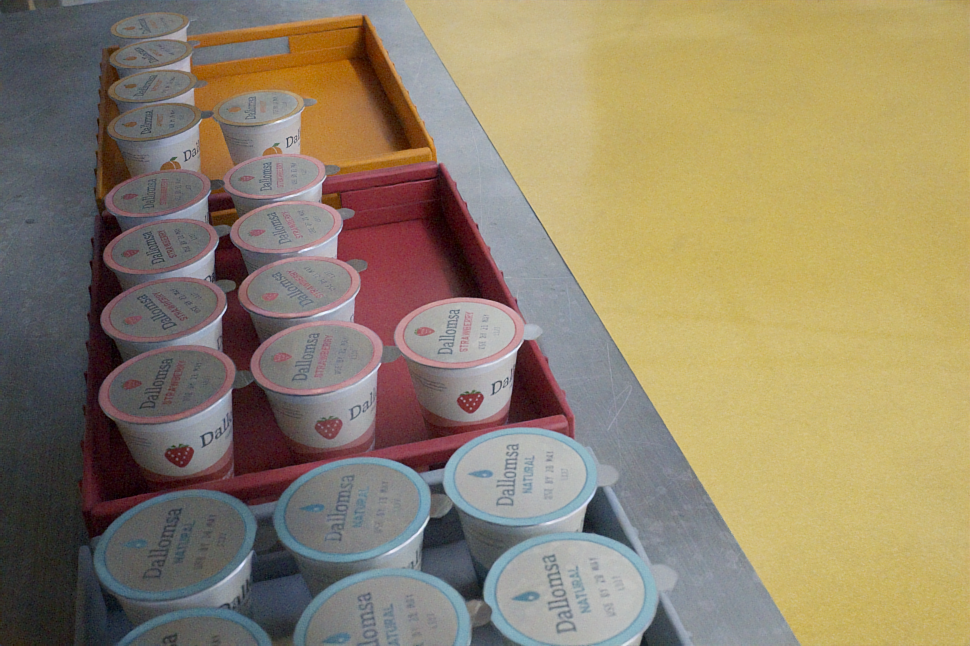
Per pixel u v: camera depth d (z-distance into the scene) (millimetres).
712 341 1275
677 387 1211
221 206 959
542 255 956
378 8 1471
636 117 1760
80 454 776
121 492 735
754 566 1001
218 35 1273
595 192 1571
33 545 707
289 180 896
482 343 704
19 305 934
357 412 696
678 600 645
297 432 698
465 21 2139
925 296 1326
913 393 1183
